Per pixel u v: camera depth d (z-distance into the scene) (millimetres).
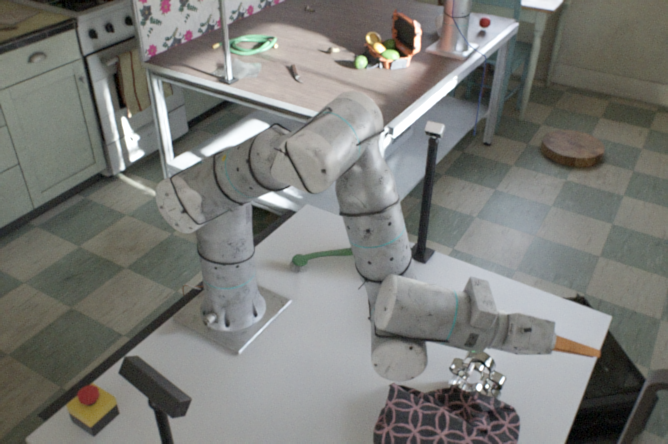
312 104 2491
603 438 2097
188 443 1237
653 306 2655
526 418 1291
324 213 1890
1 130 2753
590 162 3593
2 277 2774
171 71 2774
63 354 2409
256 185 1064
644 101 4320
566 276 2810
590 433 2070
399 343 1072
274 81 2675
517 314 1048
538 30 3716
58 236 3022
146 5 2780
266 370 1390
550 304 1571
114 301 2653
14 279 2763
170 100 3589
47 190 3064
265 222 3130
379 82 2675
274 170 996
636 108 4248
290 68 2795
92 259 2881
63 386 2283
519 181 3468
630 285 2764
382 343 1084
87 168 3239
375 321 1075
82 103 3086
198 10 3064
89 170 3255
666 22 4029
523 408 1312
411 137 3384
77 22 2880
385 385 1358
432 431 1215
